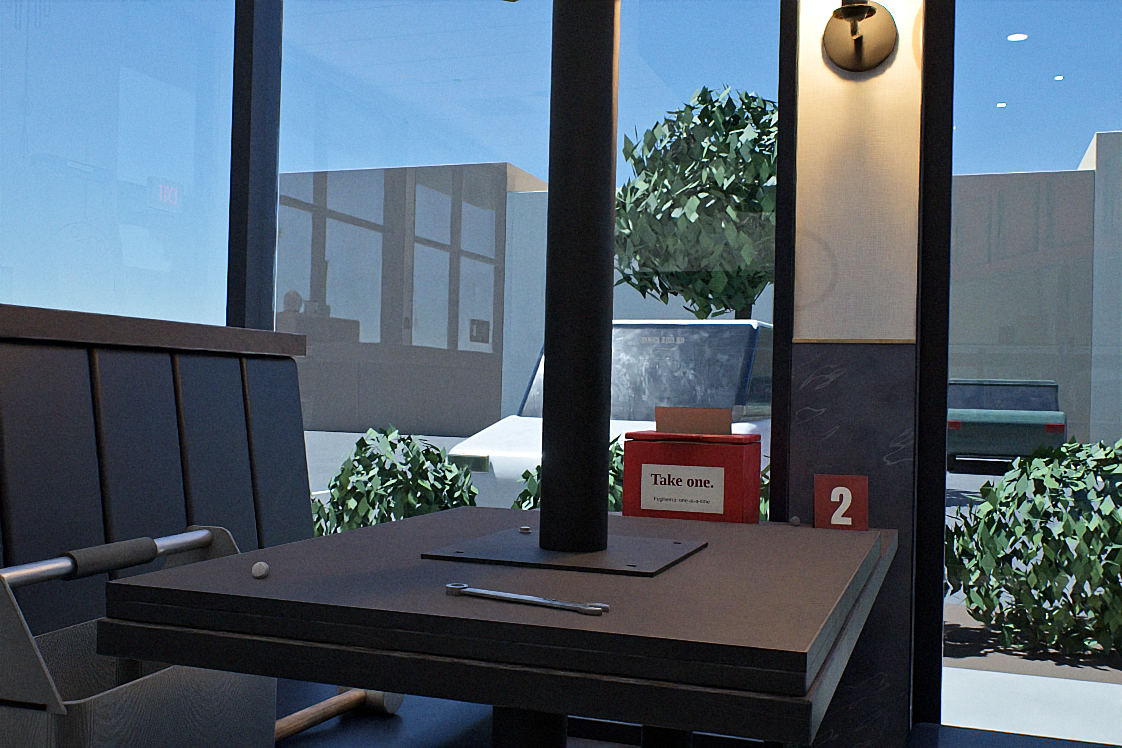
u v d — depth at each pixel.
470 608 0.908
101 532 1.648
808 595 1.006
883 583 1.843
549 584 1.030
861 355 1.862
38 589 1.525
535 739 1.089
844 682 1.861
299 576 1.040
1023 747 1.654
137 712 1.156
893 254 1.860
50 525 1.559
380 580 1.029
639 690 0.816
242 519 1.968
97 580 1.628
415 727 1.678
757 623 0.877
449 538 1.328
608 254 1.224
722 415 1.766
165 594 0.965
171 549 1.387
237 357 2.028
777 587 1.044
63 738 1.071
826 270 1.896
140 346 1.788
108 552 1.270
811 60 1.912
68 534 1.588
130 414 1.739
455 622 0.872
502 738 1.098
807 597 0.996
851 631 1.050
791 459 1.898
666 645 0.815
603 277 1.218
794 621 0.888
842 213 1.889
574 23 1.214
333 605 0.909
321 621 0.913
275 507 2.065
